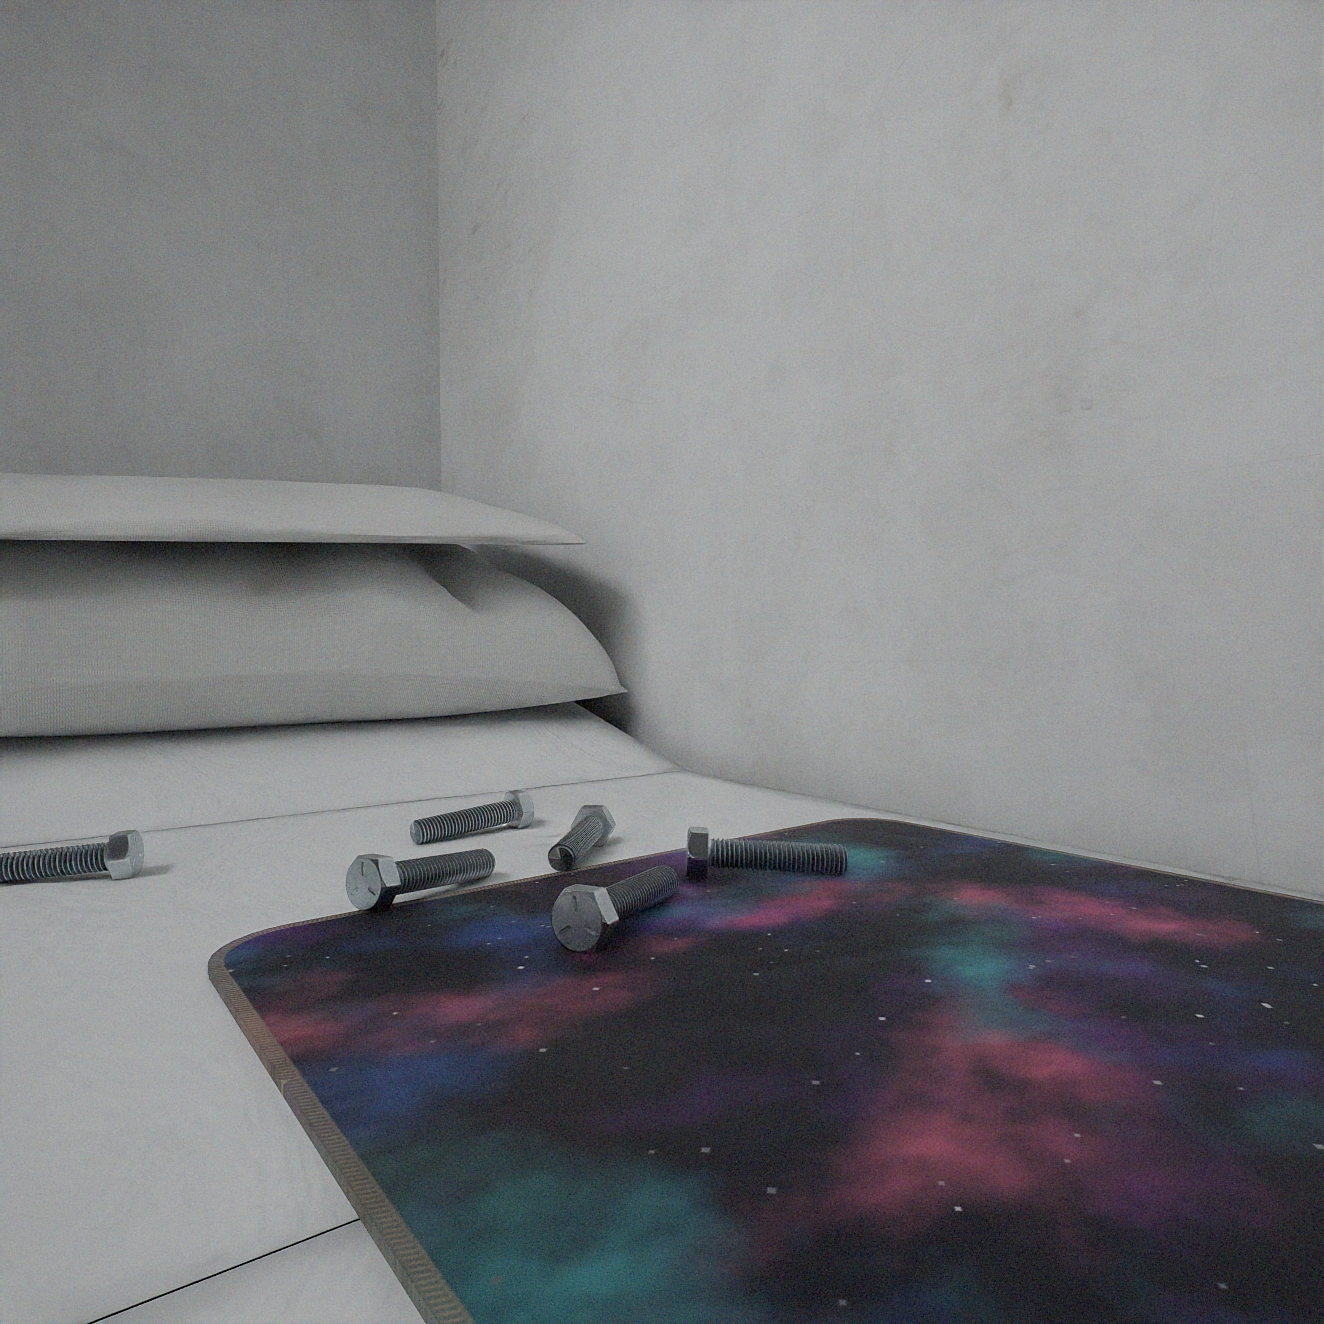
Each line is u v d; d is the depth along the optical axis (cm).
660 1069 19.4
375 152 108.9
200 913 32.0
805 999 23.2
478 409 104.3
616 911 27.8
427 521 72.1
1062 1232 14.0
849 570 56.5
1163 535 40.6
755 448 63.8
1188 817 39.9
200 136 97.4
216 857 40.5
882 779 54.6
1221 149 38.4
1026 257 46.0
